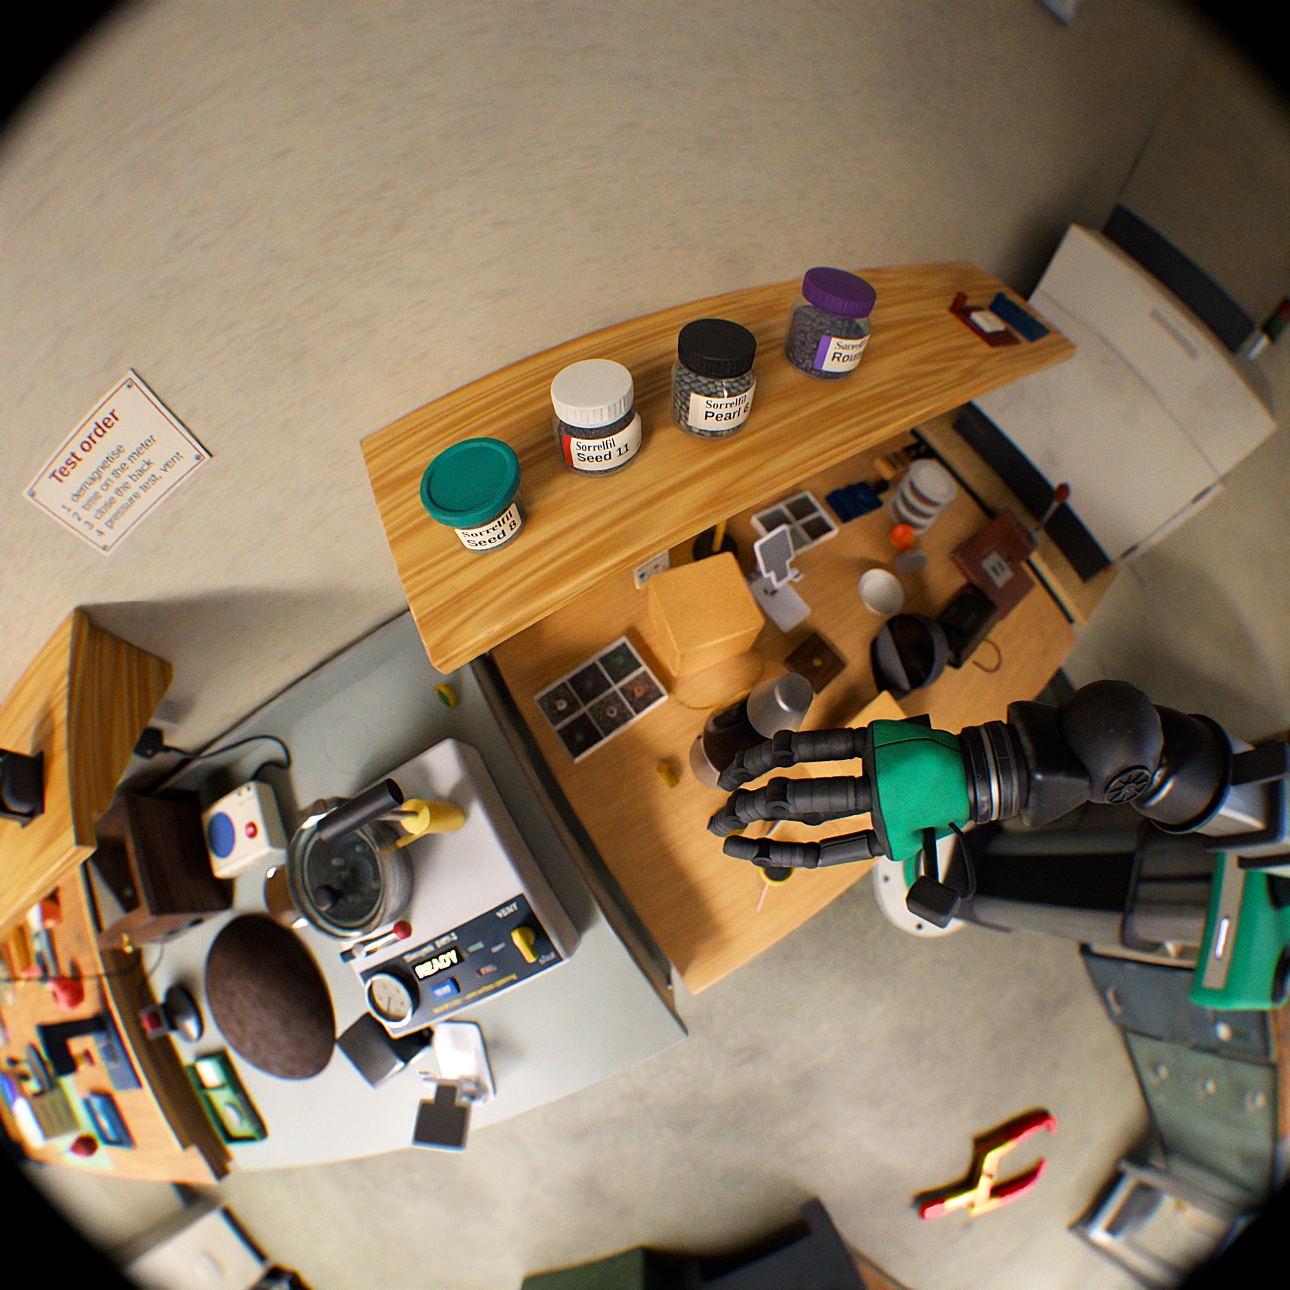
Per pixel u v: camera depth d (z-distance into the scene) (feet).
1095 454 1.969
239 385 0.753
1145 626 3.343
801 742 0.910
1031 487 2.537
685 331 0.914
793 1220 2.542
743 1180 2.846
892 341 1.323
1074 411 1.962
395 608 1.824
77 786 0.554
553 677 2.301
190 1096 0.923
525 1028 1.368
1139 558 3.162
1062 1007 3.348
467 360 1.136
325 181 0.523
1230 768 0.474
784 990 3.764
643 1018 1.402
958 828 0.712
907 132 0.955
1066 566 2.551
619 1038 1.367
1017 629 2.434
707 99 0.728
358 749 1.754
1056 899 2.539
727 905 1.912
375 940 1.031
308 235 0.598
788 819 1.061
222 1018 1.038
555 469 1.060
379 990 1.144
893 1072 3.309
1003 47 0.571
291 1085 1.114
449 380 1.156
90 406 0.475
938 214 1.387
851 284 0.988
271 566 1.231
